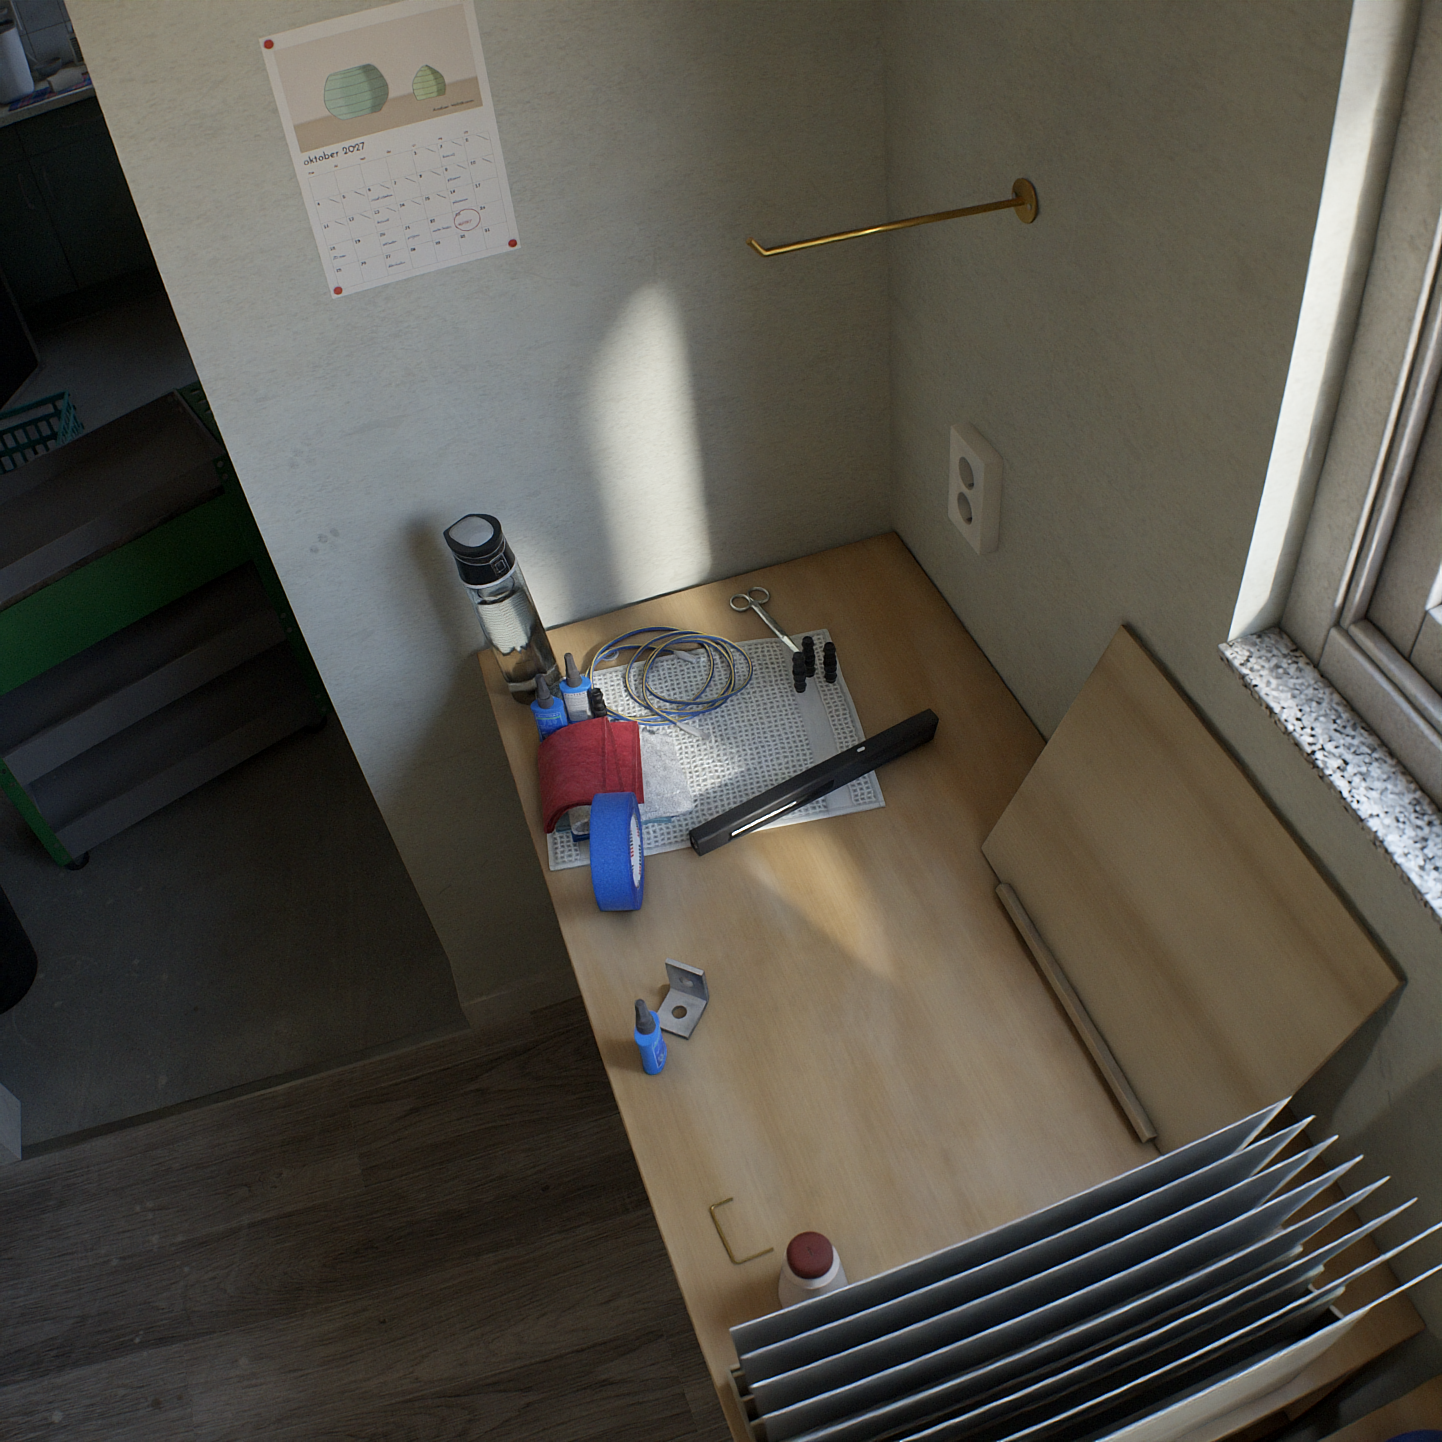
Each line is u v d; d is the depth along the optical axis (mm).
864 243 1463
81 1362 1868
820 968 1300
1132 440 1090
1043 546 1335
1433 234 725
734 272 1438
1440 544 856
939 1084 1196
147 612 2355
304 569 1523
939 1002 1259
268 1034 2306
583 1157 2094
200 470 2262
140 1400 1822
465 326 1376
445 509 1534
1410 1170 955
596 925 1362
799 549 1766
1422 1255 960
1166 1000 1123
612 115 1259
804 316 1509
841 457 1678
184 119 1112
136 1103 2216
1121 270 1012
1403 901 890
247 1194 2080
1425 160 707
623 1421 1776
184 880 2581
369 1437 1775
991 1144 1147
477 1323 1901
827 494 1714
